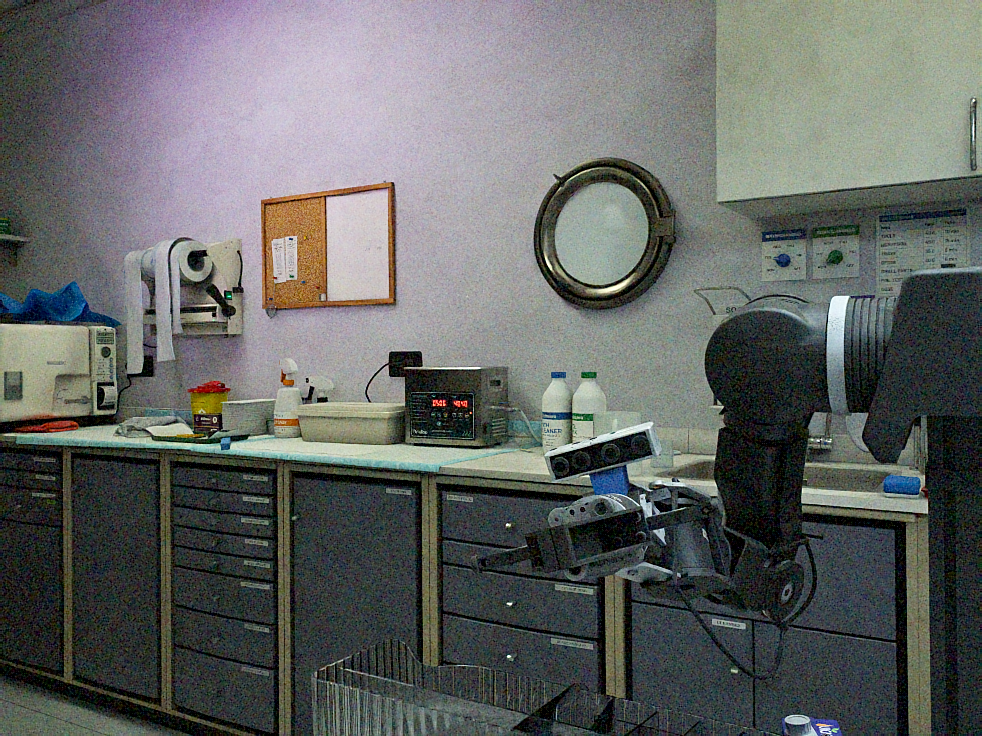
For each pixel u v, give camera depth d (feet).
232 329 10.467
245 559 8.147
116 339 11.876
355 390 9.696
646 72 7.878
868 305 2.344
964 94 5.710
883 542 5.324
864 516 5.346
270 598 8.008
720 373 2.479
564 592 6.416
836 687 5.463
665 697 6.048
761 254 7.361
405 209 9.307
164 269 10.242
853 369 2.303
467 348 8.914
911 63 5.869
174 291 10.230
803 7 6.225
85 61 12.149
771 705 5.680
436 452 7.865
